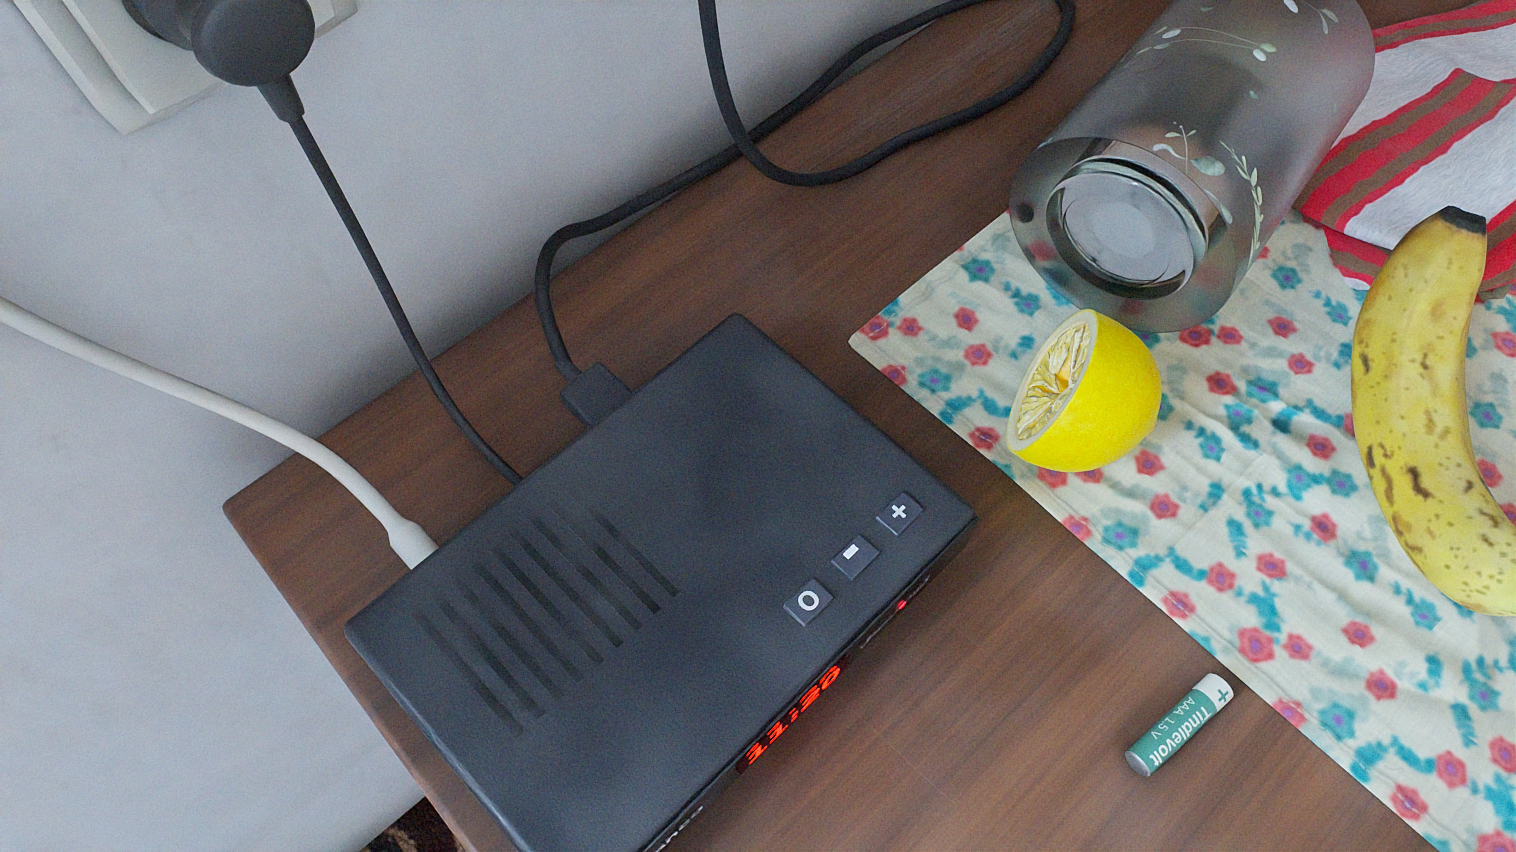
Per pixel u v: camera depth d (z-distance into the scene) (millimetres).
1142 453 392
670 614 326
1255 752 337
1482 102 449
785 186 463
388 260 402
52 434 344
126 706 472
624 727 308
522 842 293
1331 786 331
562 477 351
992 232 448
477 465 394
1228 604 362
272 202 345
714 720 309
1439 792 329
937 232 449
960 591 366
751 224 452
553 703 312
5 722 422
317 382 419
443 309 445
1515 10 510
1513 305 426
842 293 433
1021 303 429
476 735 307
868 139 478
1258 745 338
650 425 361
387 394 410
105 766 492
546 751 305
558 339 393
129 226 314
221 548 446
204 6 241
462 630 324
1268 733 340
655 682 315
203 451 400
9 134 271
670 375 371
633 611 327
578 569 334
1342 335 418
